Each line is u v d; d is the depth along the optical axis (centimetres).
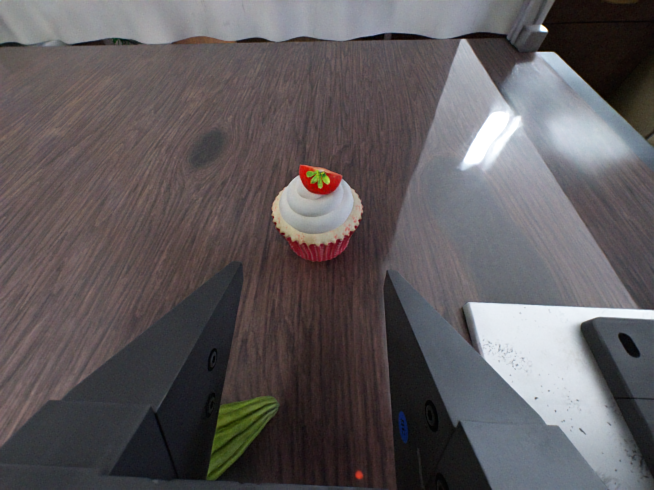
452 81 36.1
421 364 8.3
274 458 14.1
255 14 44.8
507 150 27.6
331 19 43.3
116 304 19.4
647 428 12.8
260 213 23.9
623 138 28.4
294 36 46.8
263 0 42.2
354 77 37.8
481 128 29.9
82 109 35.5
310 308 18.7
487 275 19.6
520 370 15.2
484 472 5.2
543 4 37.9
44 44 68.6
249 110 33.8
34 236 23.3
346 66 39.8
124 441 5.3
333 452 14.1
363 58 41.2
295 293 19.4
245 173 27.0
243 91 36.7
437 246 21.2
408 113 32.1
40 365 17.2
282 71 39.7
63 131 32.6
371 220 23.0
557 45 107.0
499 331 16.4
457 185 25.0
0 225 24.2
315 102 34.3
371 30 45.5
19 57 46.4
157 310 19.0
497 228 22.0
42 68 43.4
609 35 103.2
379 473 13.6
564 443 5.8
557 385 14.7
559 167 25.8
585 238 21.1
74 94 38.0
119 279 20.6
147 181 26.9
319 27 44.8
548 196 23.8
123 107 35.4
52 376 16.8
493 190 24.4
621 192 23.7
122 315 18.9
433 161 27.0
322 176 15.4
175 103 35.5
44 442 5.2
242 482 13.6
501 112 31.5
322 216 16.9
